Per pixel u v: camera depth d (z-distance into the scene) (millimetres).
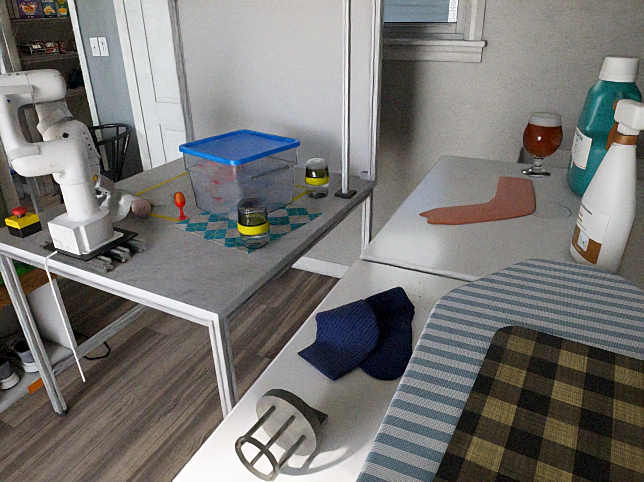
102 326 2234
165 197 1638
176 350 2069
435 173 1191
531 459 336
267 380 532
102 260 1172
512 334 469
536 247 815
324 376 536
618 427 359
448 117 1999
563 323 486
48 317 1959
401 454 347
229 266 1185
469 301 528
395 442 357
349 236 2479
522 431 359
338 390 516
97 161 1292
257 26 1738
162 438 1633
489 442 351
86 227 1165
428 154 2107
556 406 381
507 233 868
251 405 498
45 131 1229
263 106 1874
